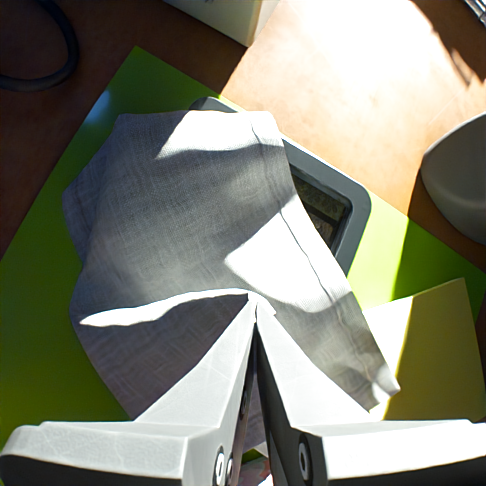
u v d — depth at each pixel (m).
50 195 0.201
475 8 0.255
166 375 0.154
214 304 0.134
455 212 0.209
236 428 0.086
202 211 0.178
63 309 0.189
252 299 0.123
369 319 0.192
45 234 0.196
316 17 0.243
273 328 0.104
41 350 0.183
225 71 0.228
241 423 0.093
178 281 0.177
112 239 0.178
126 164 0.174
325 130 0.226
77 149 0.208
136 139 0.176
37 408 0.177
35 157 0.206
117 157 0.176
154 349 0.148
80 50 0.223
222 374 0.083
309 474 0.053
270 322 0.107
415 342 0.191
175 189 0.174
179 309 0.142
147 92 0.219
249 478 0.162
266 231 0.186
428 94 0.239
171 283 0.178
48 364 0.182
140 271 0.179
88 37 0.225
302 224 0.190
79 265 0.195
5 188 0.201
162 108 0.217
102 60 0.223
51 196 0.201
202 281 0.178
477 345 0.194
